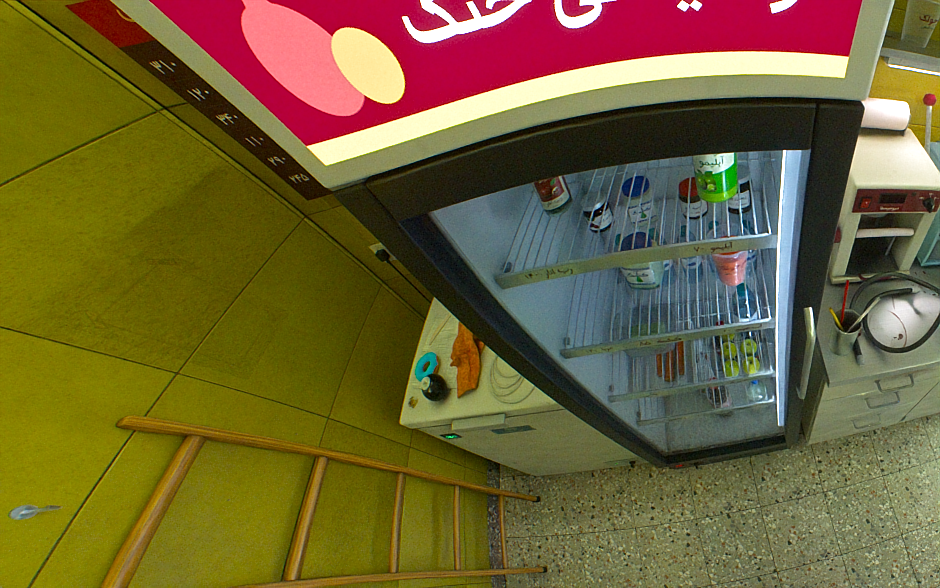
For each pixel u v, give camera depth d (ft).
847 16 0.759
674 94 0.788
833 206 1.395
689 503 4.484
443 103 0.419
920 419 6.154
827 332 3.146
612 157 0.859
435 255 0.742
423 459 2.076
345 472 1.077
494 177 0.676
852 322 2.977
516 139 0.637
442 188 0.578
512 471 3.668
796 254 1.628
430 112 0.409
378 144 0.357
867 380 3.386
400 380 1.929
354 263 1.356
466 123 0.501
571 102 0.653
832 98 0.987
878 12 0.770
